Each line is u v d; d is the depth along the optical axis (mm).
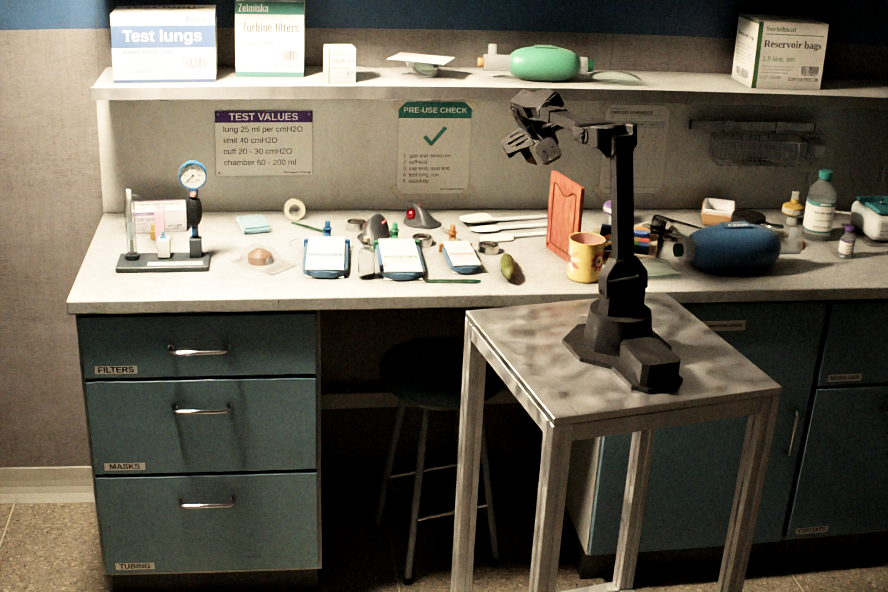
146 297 2474
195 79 2695
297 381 2615
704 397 2060
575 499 3055
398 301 2551
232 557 2777
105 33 2815
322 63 2928
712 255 2701
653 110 3100
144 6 2717
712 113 3129
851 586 3036
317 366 2629
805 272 2791
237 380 2593
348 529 3224
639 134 3121
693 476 2882
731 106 3129
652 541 2944
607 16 2987
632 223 2170
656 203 3210
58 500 3270
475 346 2381
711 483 2900
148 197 2991
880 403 2884
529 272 2710
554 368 2148
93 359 2521
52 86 2846
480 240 2889
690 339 2296
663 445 2831
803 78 2938
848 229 2876
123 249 2741
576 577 3054
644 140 3130
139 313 2475
